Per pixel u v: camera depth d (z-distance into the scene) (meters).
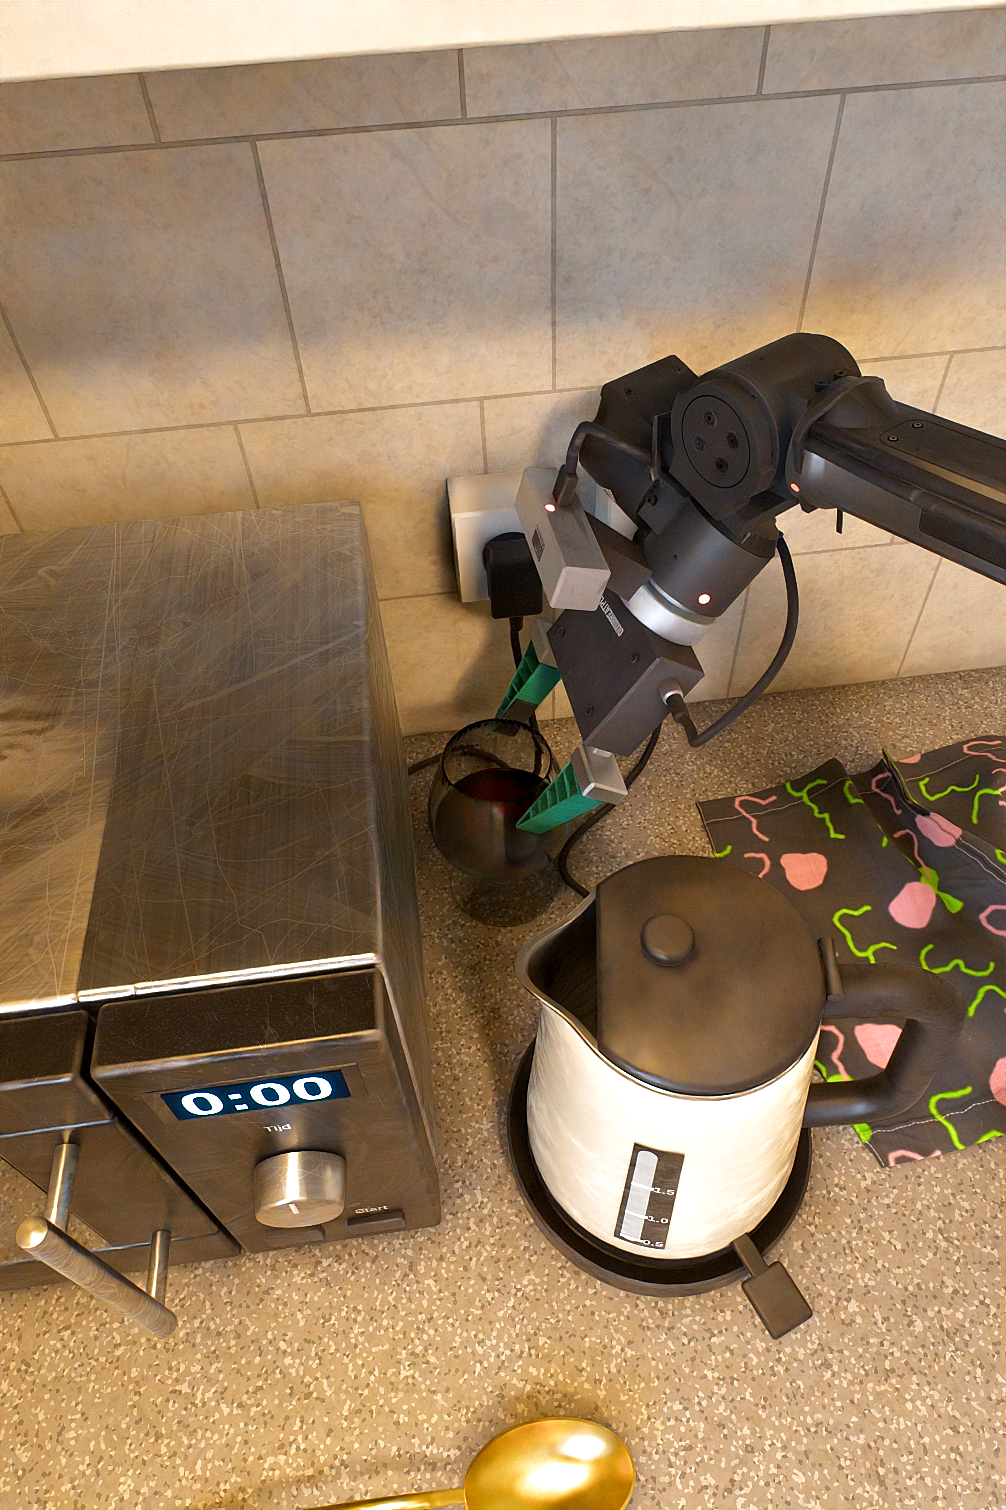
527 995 0.670
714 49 0.481
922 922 0.691
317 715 0.476
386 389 0.592
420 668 0.769
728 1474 0.496
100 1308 0.554
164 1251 0.498
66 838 0.433
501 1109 0.620
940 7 0.198
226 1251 0.544
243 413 0.591
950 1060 0.621
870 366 0.622
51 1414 0.522
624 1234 0.516
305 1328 0.544
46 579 0.550
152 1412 0.521
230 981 0.388
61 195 0.492
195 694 0.488
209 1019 0.377
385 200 0.513
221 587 0.541
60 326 0.539
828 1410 0.512
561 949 0.476
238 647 0.509
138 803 0.444
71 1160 0.402
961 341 0.618
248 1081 0.383
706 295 0.574
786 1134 0.472
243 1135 0.424
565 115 0.494
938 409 0.653
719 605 0.526
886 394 0.416
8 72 0.186
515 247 0.539
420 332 0.568
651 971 0.434
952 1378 0.520
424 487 0.646
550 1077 0.487
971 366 0.632
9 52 0.184
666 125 0.504
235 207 0.506
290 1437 0.512
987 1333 0.533
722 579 0.511
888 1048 0.635
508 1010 0.663
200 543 0.567
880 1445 0.502
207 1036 0.372
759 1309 0.508
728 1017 0.419
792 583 0.518
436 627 0.740
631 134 0.505
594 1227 0.530
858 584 0.763
